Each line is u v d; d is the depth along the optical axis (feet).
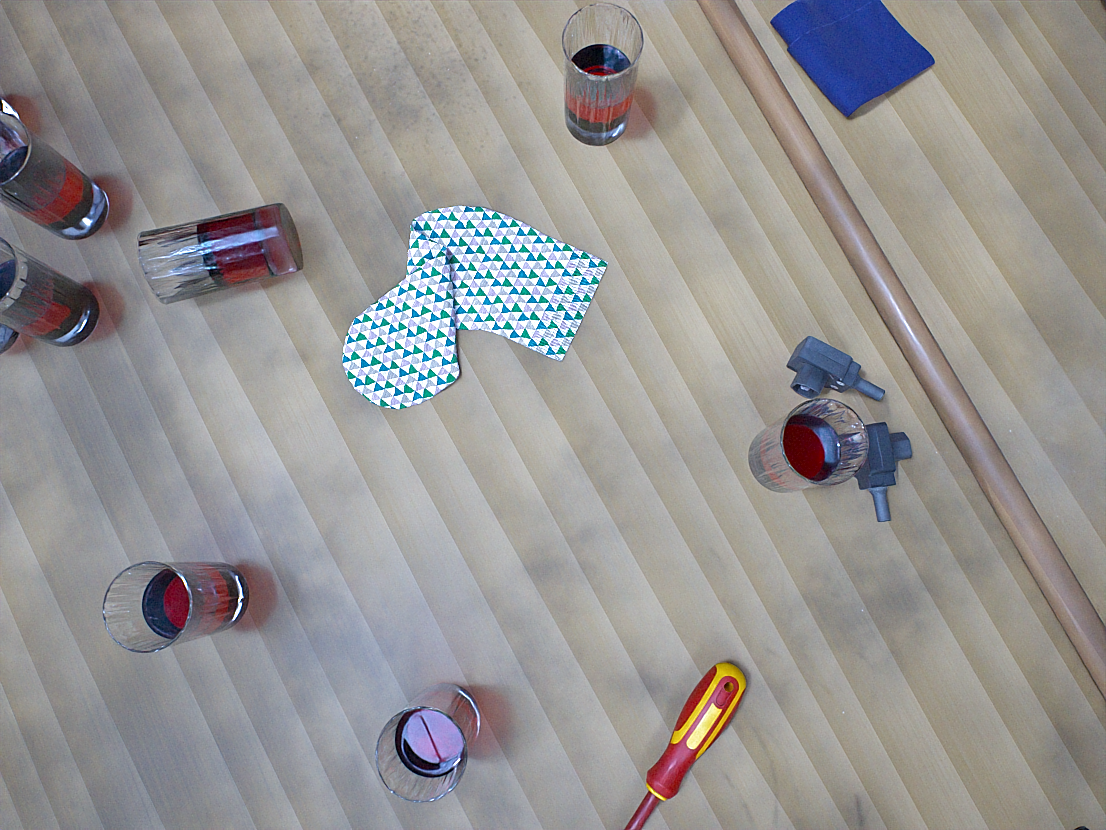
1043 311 2.228
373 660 2.115
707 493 2.167
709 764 2.069
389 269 2.266
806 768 2.065
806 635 2.112
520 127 2.322
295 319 2.248
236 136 2.328
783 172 2.294
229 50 2.366
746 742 2.075
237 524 2.169
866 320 2.230
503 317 2.233
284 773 2.077
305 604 2.137
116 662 2.121
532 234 2.267
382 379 2.213
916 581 2.128
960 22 2.353
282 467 2.190
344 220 2.288
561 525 2.159
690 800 2.057
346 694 2.103
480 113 2.329
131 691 2.110
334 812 2.062
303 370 2.227
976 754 2.065
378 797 2.066
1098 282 2.238
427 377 2.206
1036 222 2.265
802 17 2.295
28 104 2.349
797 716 2.083
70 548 2.165
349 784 2.071
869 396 2.141
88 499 2.183
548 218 2.282
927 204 2.276
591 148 2.310
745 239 2.267
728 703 1.987
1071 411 2.188
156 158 2.321
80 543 2.166
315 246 2.278
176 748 2.089
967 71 2.331
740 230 2.271
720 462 2.178
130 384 2.227
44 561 2.161
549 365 2.222
